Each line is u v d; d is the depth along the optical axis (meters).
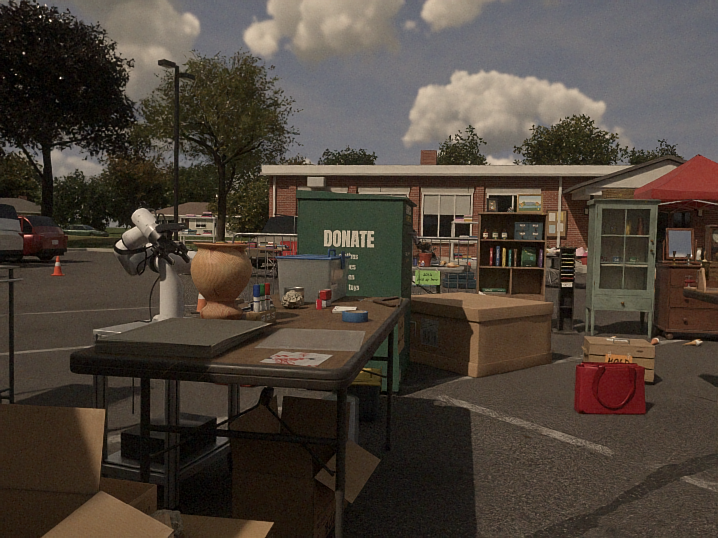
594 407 3.641
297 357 1.557
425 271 6.718
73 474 0.981
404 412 3.598
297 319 2.280
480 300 5.289
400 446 3.007
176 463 2.242
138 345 1.555
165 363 1.486
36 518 0.986
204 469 2.658
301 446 1.911
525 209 6.995
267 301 2.136
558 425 3.408
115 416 3.398
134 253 2.563
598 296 6.706
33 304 8.500
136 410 3.522
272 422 2.337
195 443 2.471
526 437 3.182
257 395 3.910
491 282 7.223
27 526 0.988
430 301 4.999
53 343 5.572
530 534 2.132
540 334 5.032
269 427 2.308
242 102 34.153
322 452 2.347
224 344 1.609
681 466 2.818
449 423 3.401
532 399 3.957
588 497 2.452
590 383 3.637
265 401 1.985
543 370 4.858
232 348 1.667
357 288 3.954
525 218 7.124
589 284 6.869
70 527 0.862
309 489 1.940
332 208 3.960
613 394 3.632
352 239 3.945
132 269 2.613
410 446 3.010
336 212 3.956
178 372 1.480
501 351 4.721
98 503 0.939
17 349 5.254
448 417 3.516
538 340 5.016
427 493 2.457
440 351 4.849
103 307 8.330
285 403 2.405
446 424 3.382
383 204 3.901
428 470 2.702
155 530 0.940
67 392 3.884
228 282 2.101
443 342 4.813
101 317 7.345
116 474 2.315
